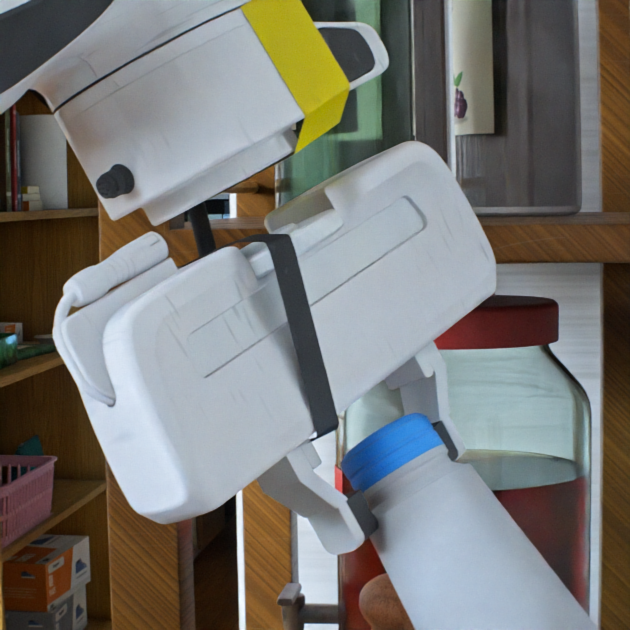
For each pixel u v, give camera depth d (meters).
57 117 0.593
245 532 1.139
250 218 1.039
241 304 0.577
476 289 0.660
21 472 3.824
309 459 0.585
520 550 0.595
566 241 0.733
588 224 0.732
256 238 0.582
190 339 0.558
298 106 0.583
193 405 0.547
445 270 0.651
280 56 0.583
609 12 1.076
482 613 0.581
